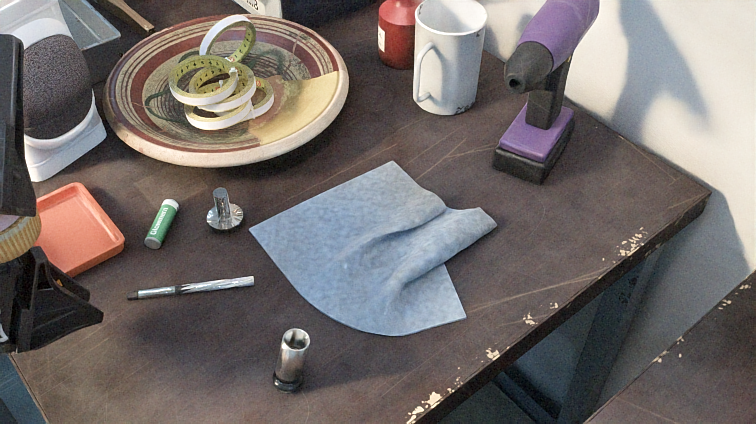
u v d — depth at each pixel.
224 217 0.853
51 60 0.830
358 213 0.883
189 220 0.878
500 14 1.089
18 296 0.650
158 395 0.720
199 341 0.762
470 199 0.904
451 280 0.818
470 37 0.927
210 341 0.762
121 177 0.927
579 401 1.259
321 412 0.708
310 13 1.132
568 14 0.798
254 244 0.852
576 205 0.898
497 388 1.461
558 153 0.936
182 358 0.748
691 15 0.850
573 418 1.299
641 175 0.935
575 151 0.965
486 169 0.941
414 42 1.052
